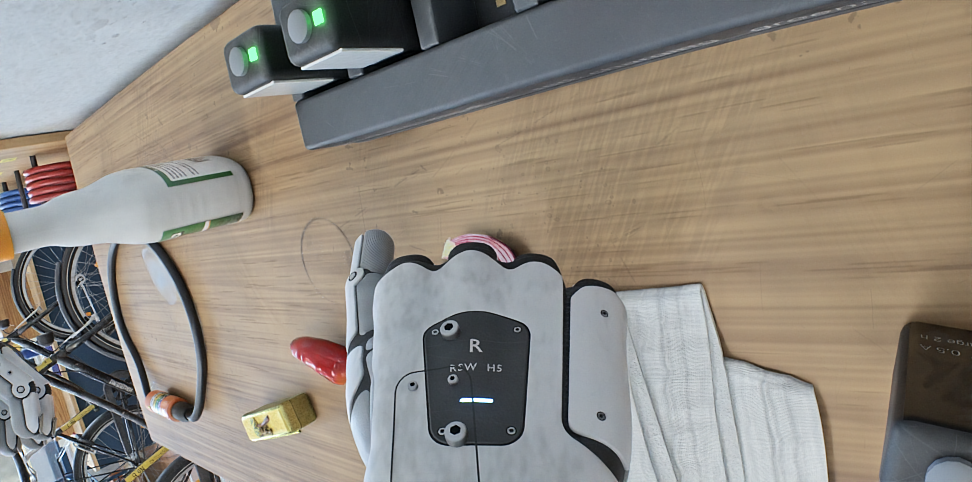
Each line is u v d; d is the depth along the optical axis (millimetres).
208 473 2264
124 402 3009
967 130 166
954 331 173
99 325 2035
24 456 2673
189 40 454
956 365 153
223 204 417
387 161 337
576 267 271
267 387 501
